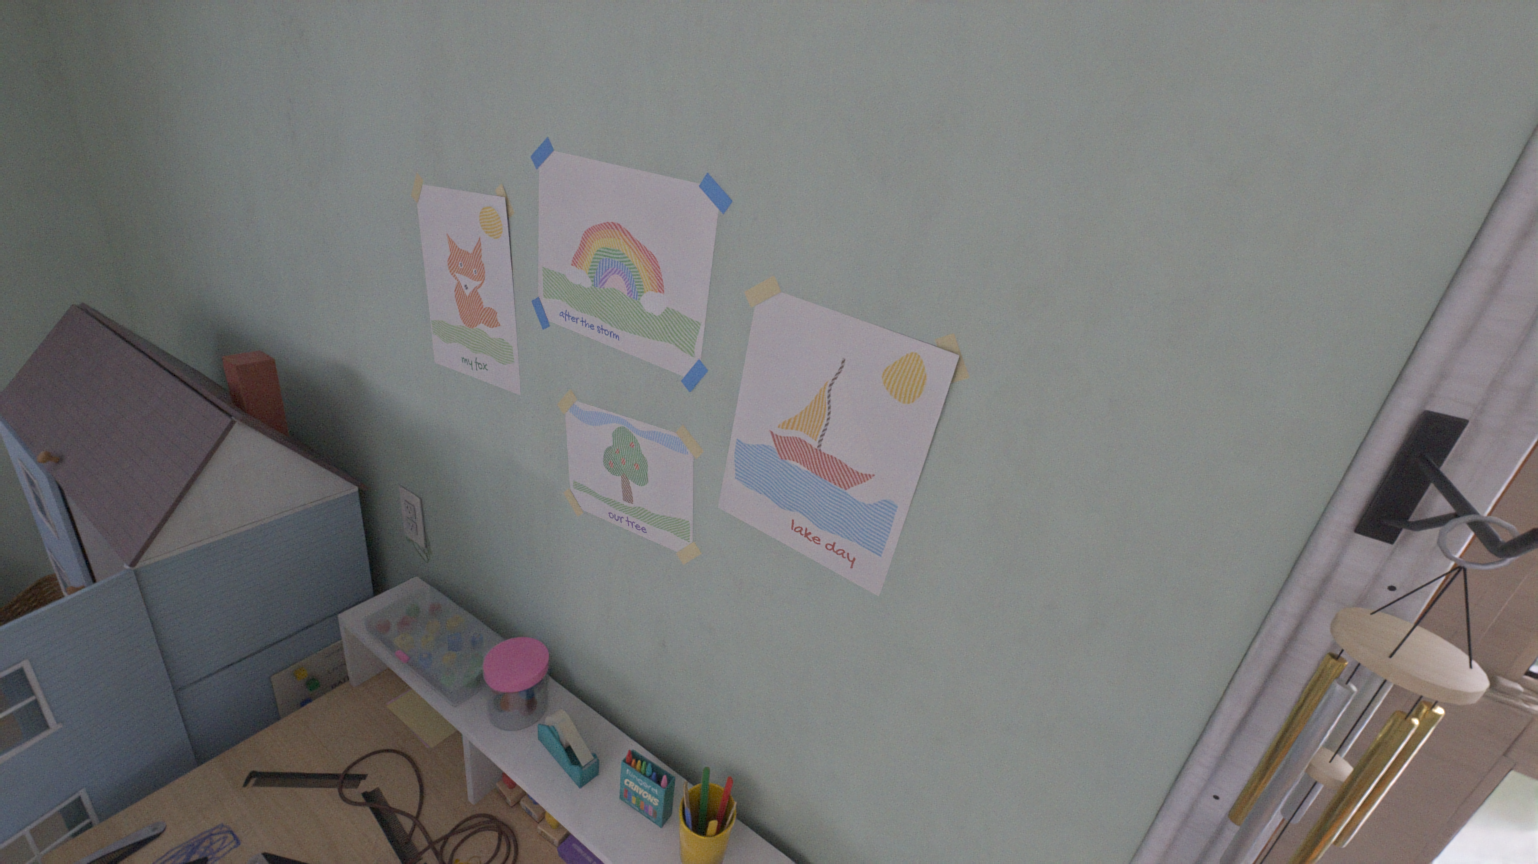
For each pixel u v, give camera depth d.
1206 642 0.503
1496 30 0.342
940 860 0.718
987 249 0.515
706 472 0.758
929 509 0.607
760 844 0.842
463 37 0.790
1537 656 0.466
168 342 1.794
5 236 1.687
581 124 0.721
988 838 0.672
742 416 0.704
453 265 0.930
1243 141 0.411
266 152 1.161
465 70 0.804
